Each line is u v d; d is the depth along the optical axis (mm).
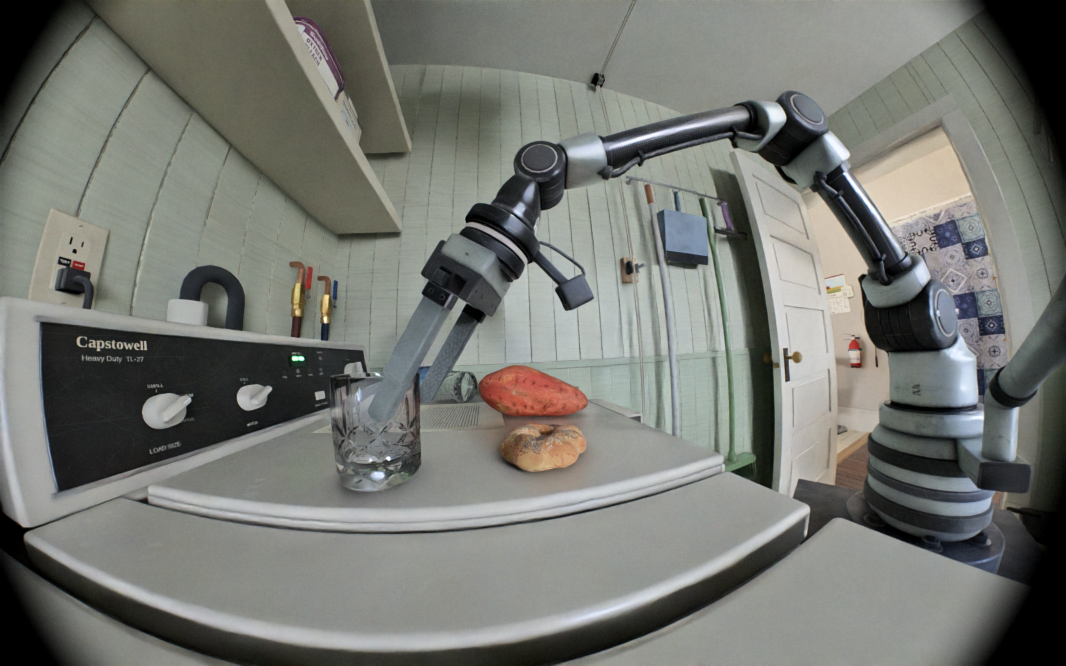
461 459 234
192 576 64
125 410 112
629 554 114
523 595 94
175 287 239
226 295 336
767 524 111
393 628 72
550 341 818
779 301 873
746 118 174
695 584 91
